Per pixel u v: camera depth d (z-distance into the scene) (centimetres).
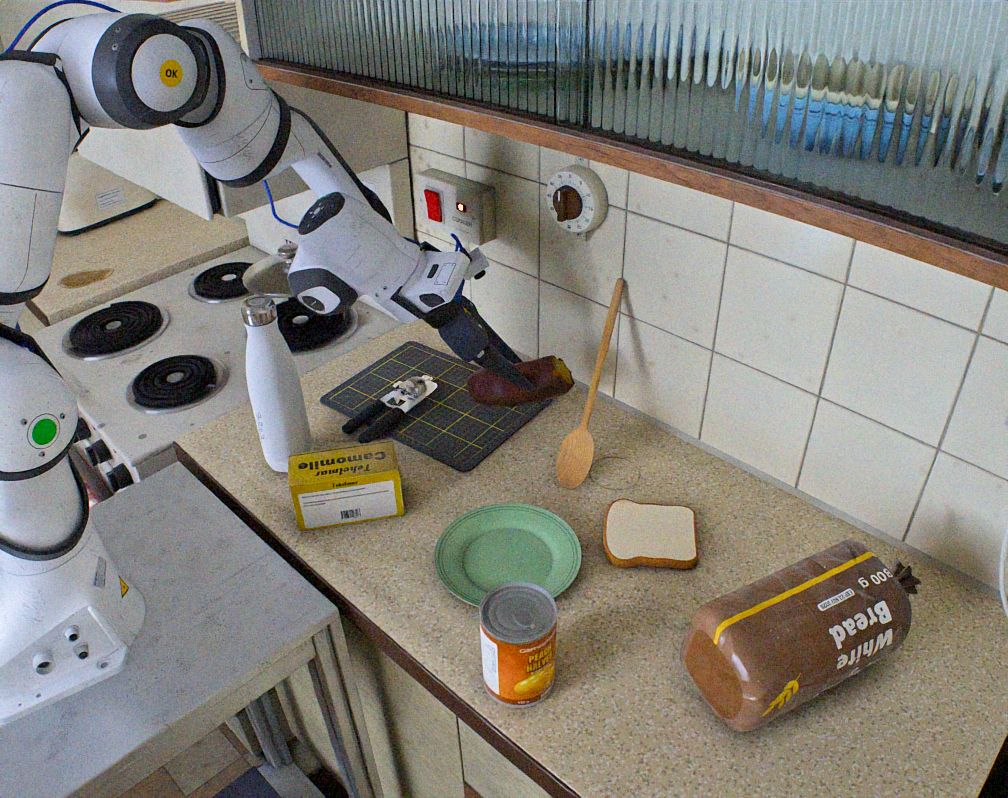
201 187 106.3
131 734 75.6
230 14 128.7
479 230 121.3
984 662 80.7
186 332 145.2
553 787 73.5
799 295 91.7
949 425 84.7
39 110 61.3
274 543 100.7
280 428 104.3
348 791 113.8
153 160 114.8
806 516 100.8
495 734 77.4
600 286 113.9
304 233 91.9
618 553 94.5
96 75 62.4
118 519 101.8
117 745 74.5
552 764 73.8
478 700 79.9
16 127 60.1
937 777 70.1
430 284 94.6
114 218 188.6
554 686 81.1
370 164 125.5
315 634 88.7
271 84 106.9
